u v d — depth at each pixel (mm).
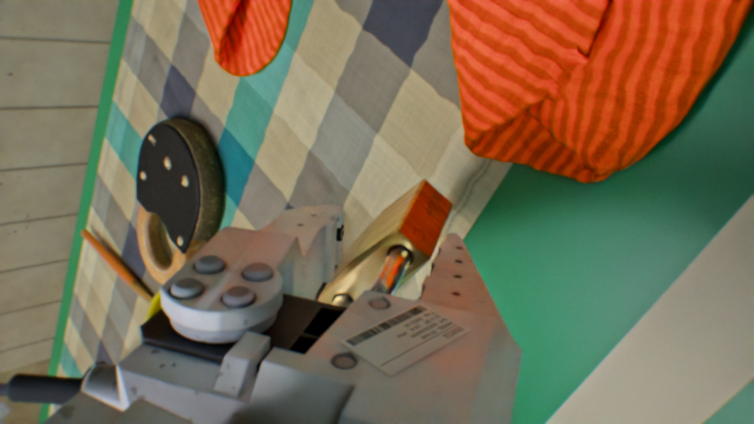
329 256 182
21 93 642
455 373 104
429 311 121
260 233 140
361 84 273
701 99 181
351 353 108
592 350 216
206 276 121
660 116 172
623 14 177
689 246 190
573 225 215
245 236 138
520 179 226
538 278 227
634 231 200
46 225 775
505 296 238
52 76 650
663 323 198
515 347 121
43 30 613
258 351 108
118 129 440
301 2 291
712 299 187
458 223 247
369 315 119
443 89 243
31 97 651
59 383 119
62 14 614
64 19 619
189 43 362
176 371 107
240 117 337
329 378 101
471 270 158
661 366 201
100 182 474
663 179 192
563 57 186
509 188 230
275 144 320
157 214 382
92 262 506
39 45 620
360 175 281
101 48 664
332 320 128
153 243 405
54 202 759
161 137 365
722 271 184
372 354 107
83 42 646
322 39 285
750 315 180
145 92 406
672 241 193
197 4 350
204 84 357
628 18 176
